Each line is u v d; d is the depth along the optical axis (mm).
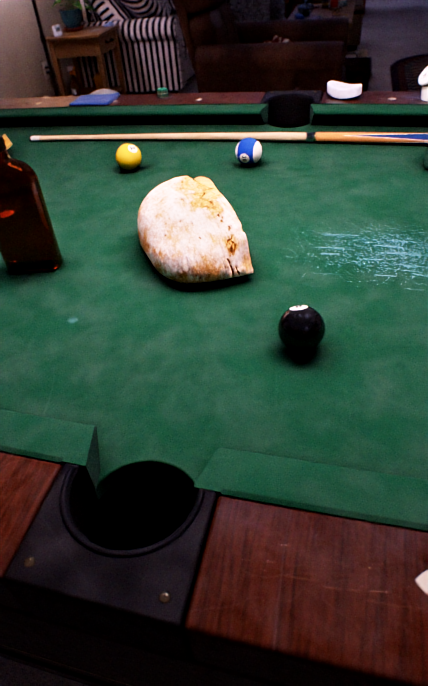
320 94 1249
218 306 692
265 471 438
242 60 2606
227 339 639
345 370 580
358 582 359
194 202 724
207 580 370
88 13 4005
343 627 337
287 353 610
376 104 1161
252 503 415
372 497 410
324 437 511
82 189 1034
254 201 923
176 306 700
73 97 1443
